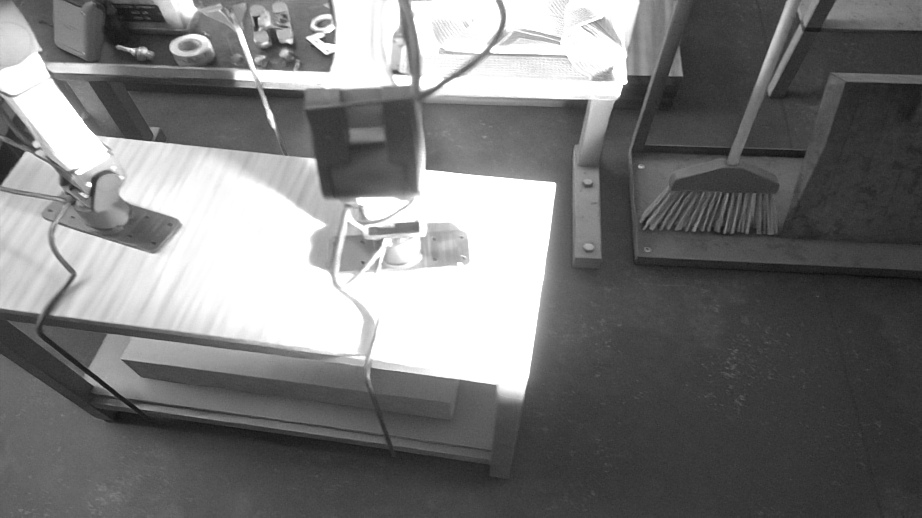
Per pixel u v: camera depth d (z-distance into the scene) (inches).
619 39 50.57
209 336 38.76
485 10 52.41
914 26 71.42
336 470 57.36
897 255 67.29
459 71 25.49
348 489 56.45
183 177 45.40
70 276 40.57
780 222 69.96
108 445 59.25
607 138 77.75
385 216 32.39
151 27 52.13
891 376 60.58
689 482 55.96
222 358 52.79
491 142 78.00
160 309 39.70
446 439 52.61
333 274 32.37
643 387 60.66
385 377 51.44
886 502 54.64
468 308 39.07
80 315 39.64
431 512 55.23
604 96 47.83
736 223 70.07
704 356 62.18
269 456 58.22
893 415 58.60
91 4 48.38
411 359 37.37
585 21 50.09
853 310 64.38
